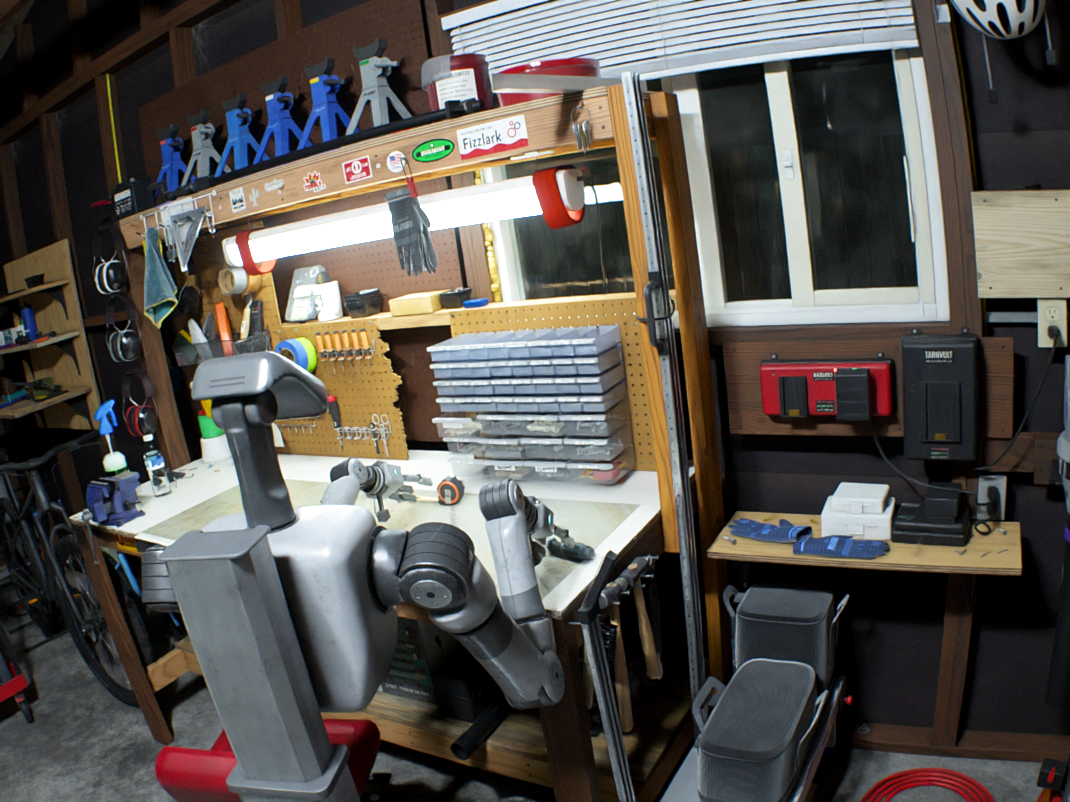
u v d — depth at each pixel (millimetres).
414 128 1979
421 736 2152
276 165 2132
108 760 2490
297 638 1046
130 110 2997
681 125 1829
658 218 1648
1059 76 1450
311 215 2518
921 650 2038
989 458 1727
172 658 2687
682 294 1876
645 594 2439
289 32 2375
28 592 3494
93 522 2295
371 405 2466
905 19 1508
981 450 1732
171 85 2824
